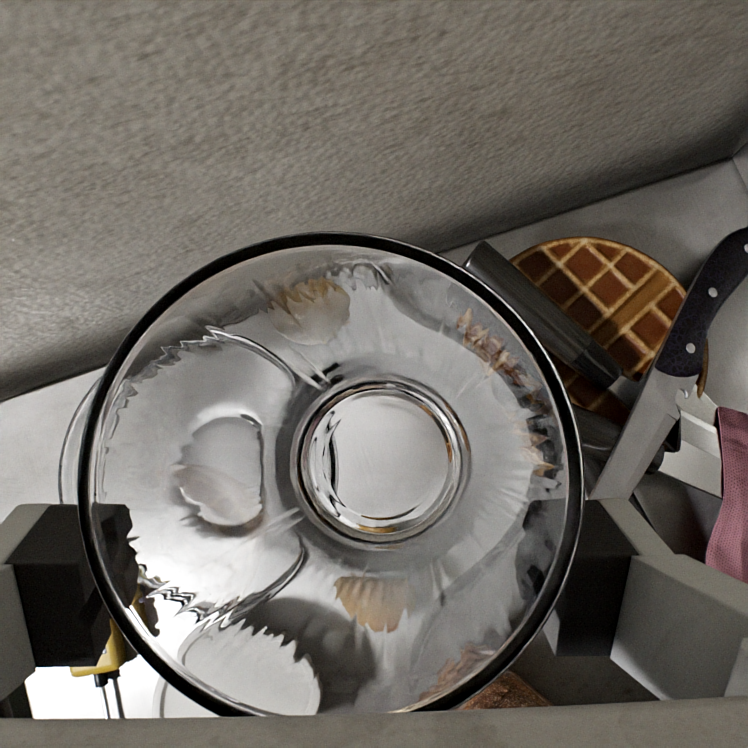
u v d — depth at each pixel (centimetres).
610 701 43.9
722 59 36.1
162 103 25.1
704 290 42.7
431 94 30.6
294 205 37.8
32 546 8.1
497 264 42.0
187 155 29.2
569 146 41.7
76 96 23.1
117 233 34.3
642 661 8.3
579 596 8.4
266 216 38.0
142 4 20.1
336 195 38.2
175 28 21.5
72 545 8.2
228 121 27.7
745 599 7.3
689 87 38.4
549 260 45.4
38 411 51.4
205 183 32.1
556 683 44.5
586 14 28.0
